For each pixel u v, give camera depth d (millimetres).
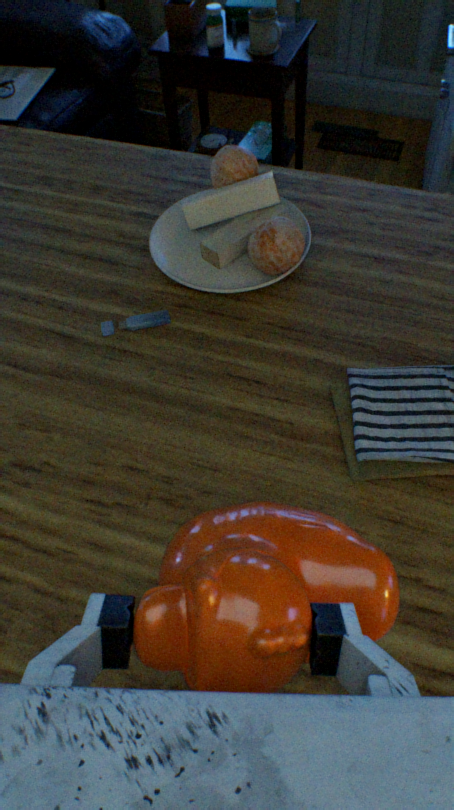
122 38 1787
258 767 130
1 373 650
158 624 182
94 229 789
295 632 178
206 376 634
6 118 1622
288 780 128
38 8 1787
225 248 702
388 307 682
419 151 2330
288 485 554
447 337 652
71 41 1725
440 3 2124
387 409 589
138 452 583
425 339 651
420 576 498
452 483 548
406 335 656
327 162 2310
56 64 1802
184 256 737
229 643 175
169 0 1714
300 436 585
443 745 138
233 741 136
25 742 132
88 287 724
